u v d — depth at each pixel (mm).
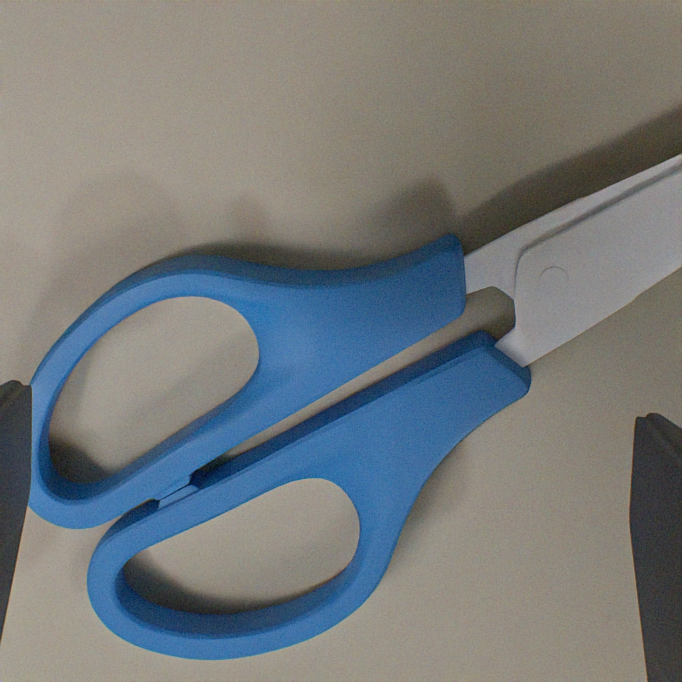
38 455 206
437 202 193
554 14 183
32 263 204
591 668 212
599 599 208
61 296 205
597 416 199
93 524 208
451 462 204
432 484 206
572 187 189
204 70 191
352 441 197
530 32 184
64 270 204
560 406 199
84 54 193
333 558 212
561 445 201
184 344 205
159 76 193
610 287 187
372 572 203
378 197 194
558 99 186
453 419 194
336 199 194
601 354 196
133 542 208
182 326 204
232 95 192
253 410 198
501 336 197
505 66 186
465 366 191
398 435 196
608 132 186
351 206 194
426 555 210
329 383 195
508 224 192
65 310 206
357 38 187
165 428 209
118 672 224
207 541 214
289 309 192
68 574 220
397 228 195
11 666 226
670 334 194
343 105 190
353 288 190
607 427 199
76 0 191
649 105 185
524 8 183
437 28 185
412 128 190
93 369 208
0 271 205
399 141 191
